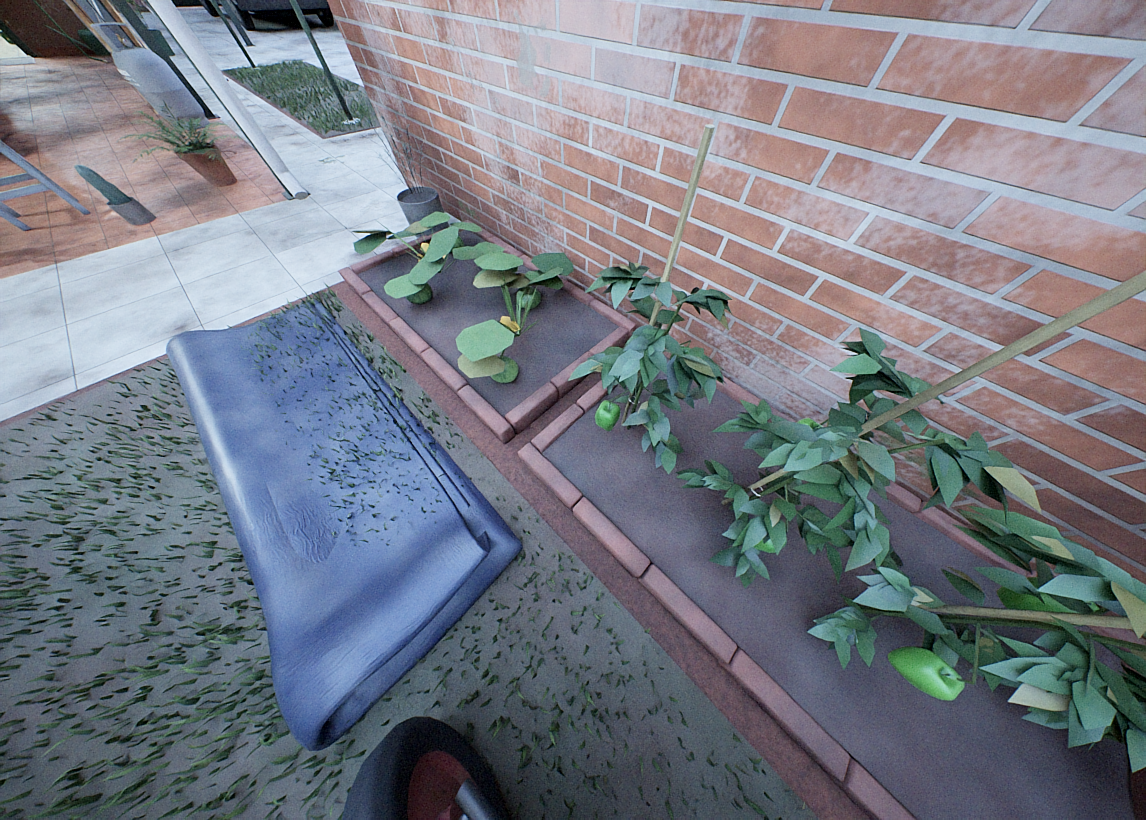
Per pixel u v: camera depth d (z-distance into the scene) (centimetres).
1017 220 49.2
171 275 146.2
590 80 81.8
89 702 63.8
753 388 107.4
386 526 83.7
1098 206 43.8
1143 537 61.6
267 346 117.5
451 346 116.5
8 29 373.8
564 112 92.8
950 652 58.3
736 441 96.9
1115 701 40.3
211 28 569.3
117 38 221.7
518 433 102.5
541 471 87.5
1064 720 36.1
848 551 79.5
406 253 151.6
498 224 157.1
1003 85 43.2
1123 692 35.3
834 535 61.2
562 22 77.8
